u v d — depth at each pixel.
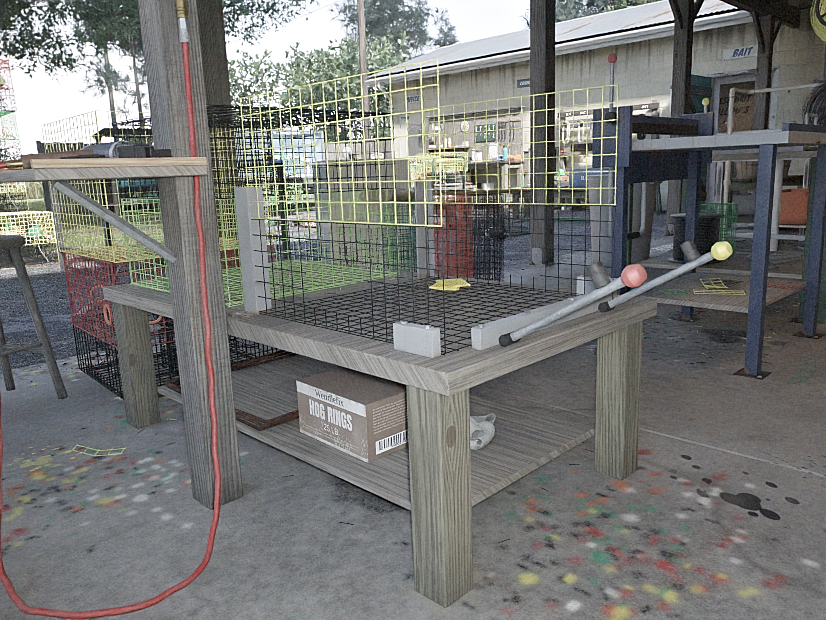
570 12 31.015
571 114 11.517
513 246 6.611
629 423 1.631
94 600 1.247
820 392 2.207
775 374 2.407
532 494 1.591
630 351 1.590
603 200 5.002
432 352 1.157
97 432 2.087
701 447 1.817
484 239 4.333
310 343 1.327
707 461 1.731
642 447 1.831
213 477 1.564
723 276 3.084
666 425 1.978
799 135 2.268
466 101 13.279
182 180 1.425
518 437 1.630
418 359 1.155
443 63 13.506
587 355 2.735
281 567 1.331
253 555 1.377
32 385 2.601
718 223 3.605
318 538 1.432
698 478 1.640
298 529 1.472
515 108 12.400
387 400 1.532
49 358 2.384
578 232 7.756
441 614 1.173
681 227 3.638
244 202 1.536
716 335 2.973
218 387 1.545
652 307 1.579
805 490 1.561
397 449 1.574
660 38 10.387
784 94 9.311
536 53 4.963
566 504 1.538
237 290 1.930
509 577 1.272
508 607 1.185
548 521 1.467
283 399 1.970
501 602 1.199
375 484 1.412
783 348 2.732
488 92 12.866
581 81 11.451
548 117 5.035
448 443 1.138
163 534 1.471
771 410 2.065
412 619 1.162
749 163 7.275
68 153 1.350
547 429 1.673
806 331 2.905
